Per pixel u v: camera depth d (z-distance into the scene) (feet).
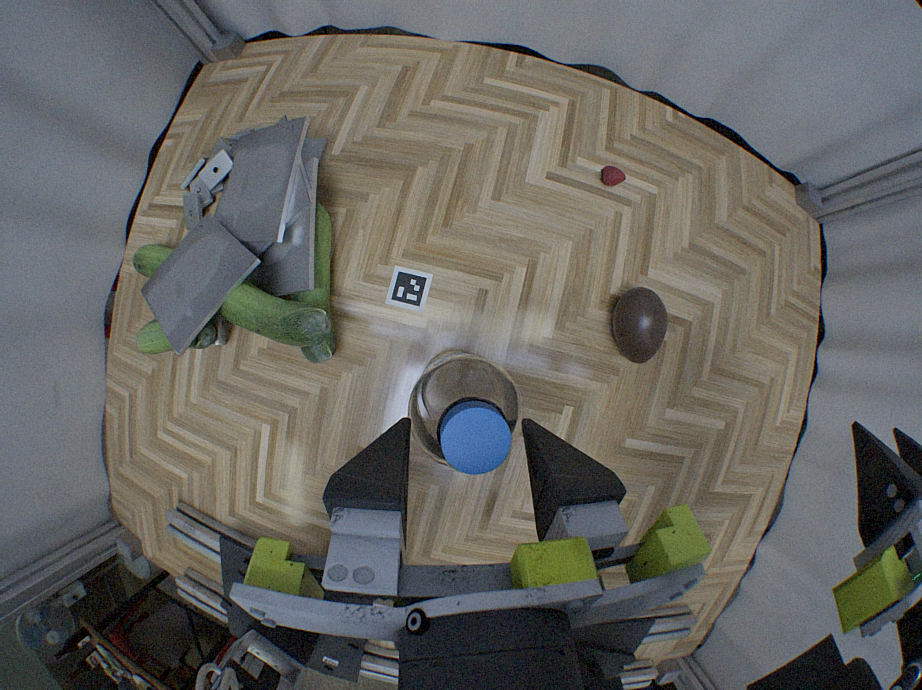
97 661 1.565
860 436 0.263
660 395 1.170
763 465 1.175
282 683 0.658
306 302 1.034
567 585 0.251
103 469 1.173
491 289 1.166
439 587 0.288
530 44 1.121
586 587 0.248
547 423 1.173
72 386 0.944
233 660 0.590
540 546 0.291
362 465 0.393
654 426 1.172
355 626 0.262
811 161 0.962
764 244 1.157
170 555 1.194
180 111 1.154
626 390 1.170
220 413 1.178
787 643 0.674
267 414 1.177
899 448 0.256
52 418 0.816
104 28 0.459
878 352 0.745
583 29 0.920
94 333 1.102
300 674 0.771
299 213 0.963
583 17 0.853
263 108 1.155
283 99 1.154
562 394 1.171
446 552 1.183
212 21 0.972
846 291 0.971
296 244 0.992
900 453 0.249
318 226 1.042
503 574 0.303
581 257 1.163
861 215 0.840
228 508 1.185
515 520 1.180
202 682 0.374
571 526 0.328
